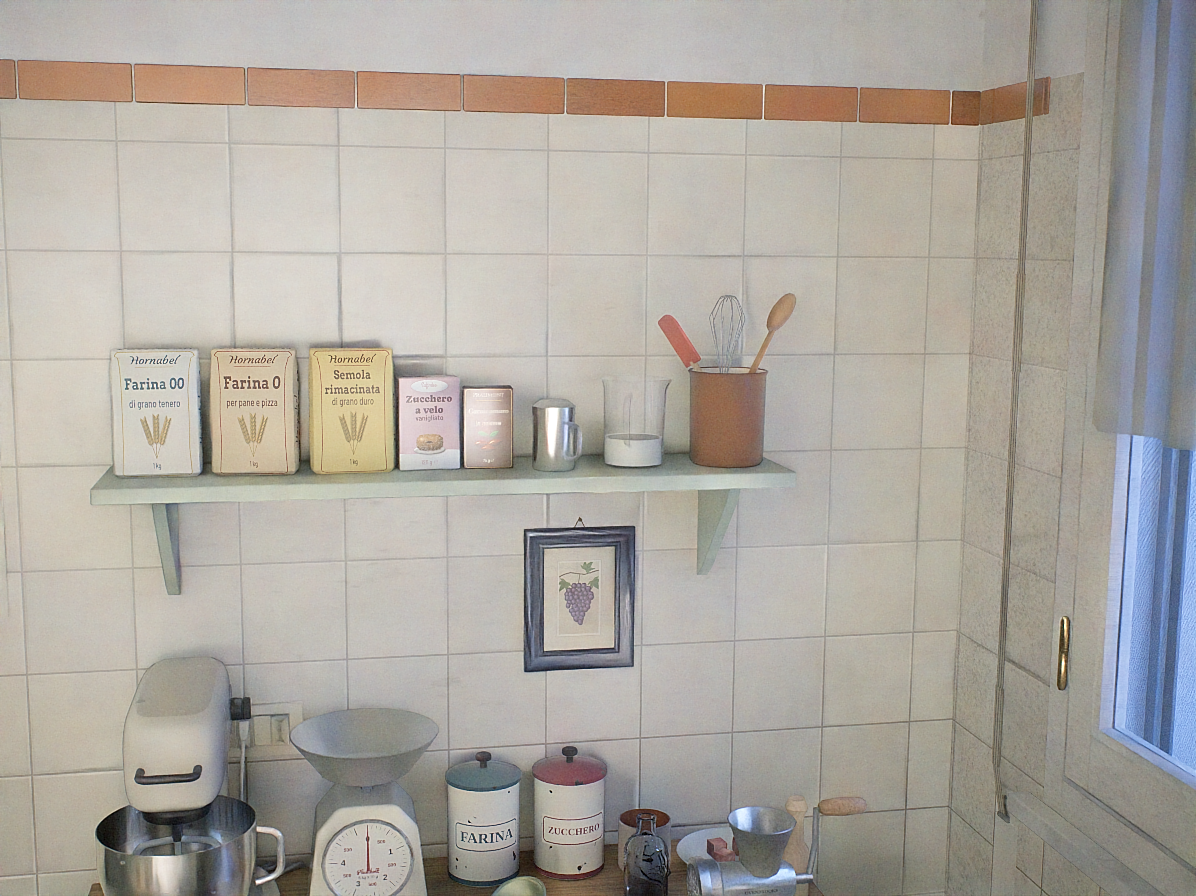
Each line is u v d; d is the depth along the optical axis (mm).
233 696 2100
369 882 1984
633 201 2114
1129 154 1809
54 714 2053
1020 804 2046
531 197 2083
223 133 1986
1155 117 1714
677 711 2243
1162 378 1731
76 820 2080
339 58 2002
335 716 2088
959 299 2239
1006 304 2131
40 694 2045
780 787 2297
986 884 2232
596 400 2146
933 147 2195
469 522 2134
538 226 2091
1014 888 2140
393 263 2057
